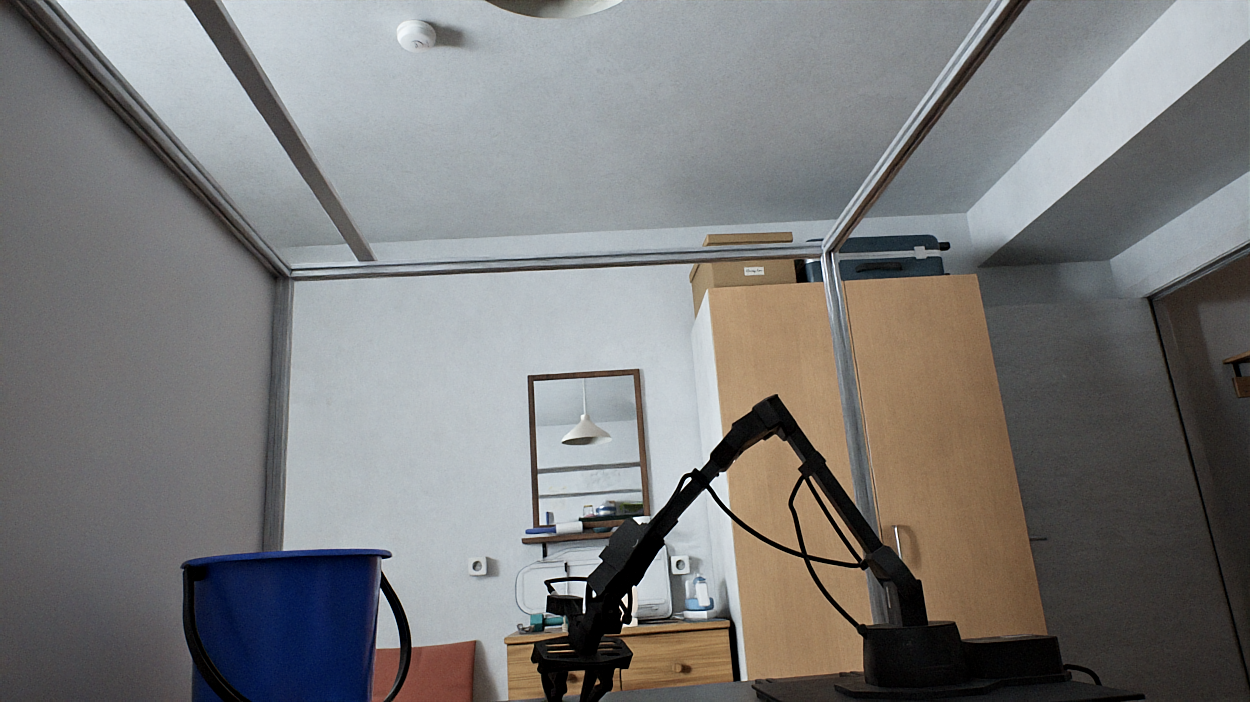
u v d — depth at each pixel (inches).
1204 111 98.91
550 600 50.34
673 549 130.90
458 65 97.19
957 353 117.17
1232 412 140.47
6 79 36.92
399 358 137.81
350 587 43.21
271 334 68.65
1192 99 96.04
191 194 55.00
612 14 90.45
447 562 129.12
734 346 116.26
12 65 37.38
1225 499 136.31
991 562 109.34
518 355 138.70
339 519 130.32
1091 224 130.60
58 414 39.42
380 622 126.34
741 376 115.10
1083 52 103.61
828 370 115.79
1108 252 143.44
